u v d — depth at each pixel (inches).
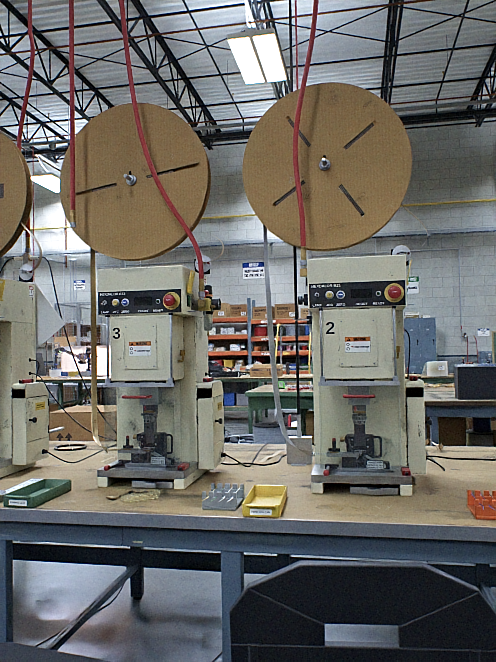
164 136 84.64
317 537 61.37
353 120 79.44
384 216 78.32
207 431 80.76
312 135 80.47
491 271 452.62
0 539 68.50
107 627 99.60
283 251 484.55
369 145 78.94
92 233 86.45
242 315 467.55
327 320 72.16
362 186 78.98
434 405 141.62
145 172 85.07
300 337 454.45
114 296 77.46
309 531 60.05
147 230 84.79
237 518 61.53
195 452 81.01
